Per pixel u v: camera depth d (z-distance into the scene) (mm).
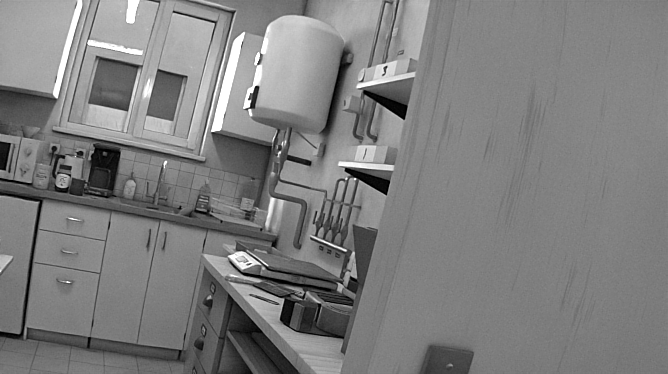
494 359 384
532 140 348
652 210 402
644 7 351
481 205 348
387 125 2221
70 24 2836
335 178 2645
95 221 2947
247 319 1628
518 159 348
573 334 403
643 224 401
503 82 331
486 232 355
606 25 344
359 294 1049
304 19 2504
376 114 2328
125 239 3024
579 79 348
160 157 3513
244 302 1369
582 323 404
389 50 2283
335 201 2518
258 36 3190
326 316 1202
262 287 1537
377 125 2306
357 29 2644
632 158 381
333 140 2737
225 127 3283
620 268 404
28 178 2905
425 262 347
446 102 324
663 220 409
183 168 3577
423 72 342
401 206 348
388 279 350
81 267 2986
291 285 1736
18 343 2933
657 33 361
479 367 382
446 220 344
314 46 2512
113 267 3043
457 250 352
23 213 2804
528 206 360
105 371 2898
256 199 3791
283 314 1198
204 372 1729
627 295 414
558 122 351
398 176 357
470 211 347
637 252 406
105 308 3087
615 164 376
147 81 3429
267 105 2590
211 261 1833
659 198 401
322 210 2622
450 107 325
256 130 3346
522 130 344
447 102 324
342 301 1645
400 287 346
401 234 343
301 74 2534
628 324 424
